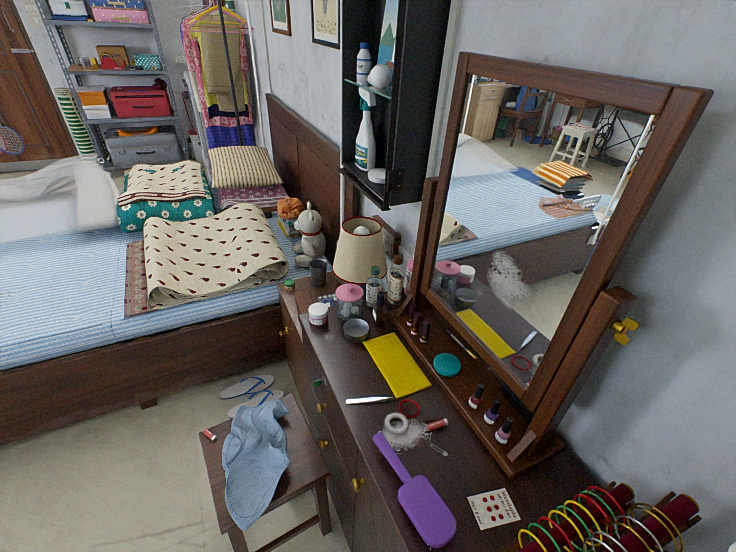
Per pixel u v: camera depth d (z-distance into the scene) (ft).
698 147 1.596
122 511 4.281
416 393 2.881
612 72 1.838
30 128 11.714
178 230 6.056
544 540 1.807
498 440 2.476
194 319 4.996
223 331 5.183
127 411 5.313
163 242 5.542
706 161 1.582
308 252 5.463
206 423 5.211
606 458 2.365
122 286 5.175
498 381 2.922
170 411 5.340
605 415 2.301
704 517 1.911
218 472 3.345
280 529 4.196
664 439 2.004
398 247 4.256
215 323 5.063
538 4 2.112
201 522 4.221
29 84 11.162
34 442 4.897
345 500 3.513
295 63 6.327
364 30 3.685
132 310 4.741
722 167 1.539
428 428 2.592
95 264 5.581
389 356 3.167
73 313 4.720
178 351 5.044
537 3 2.116
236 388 5.659
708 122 1.549
